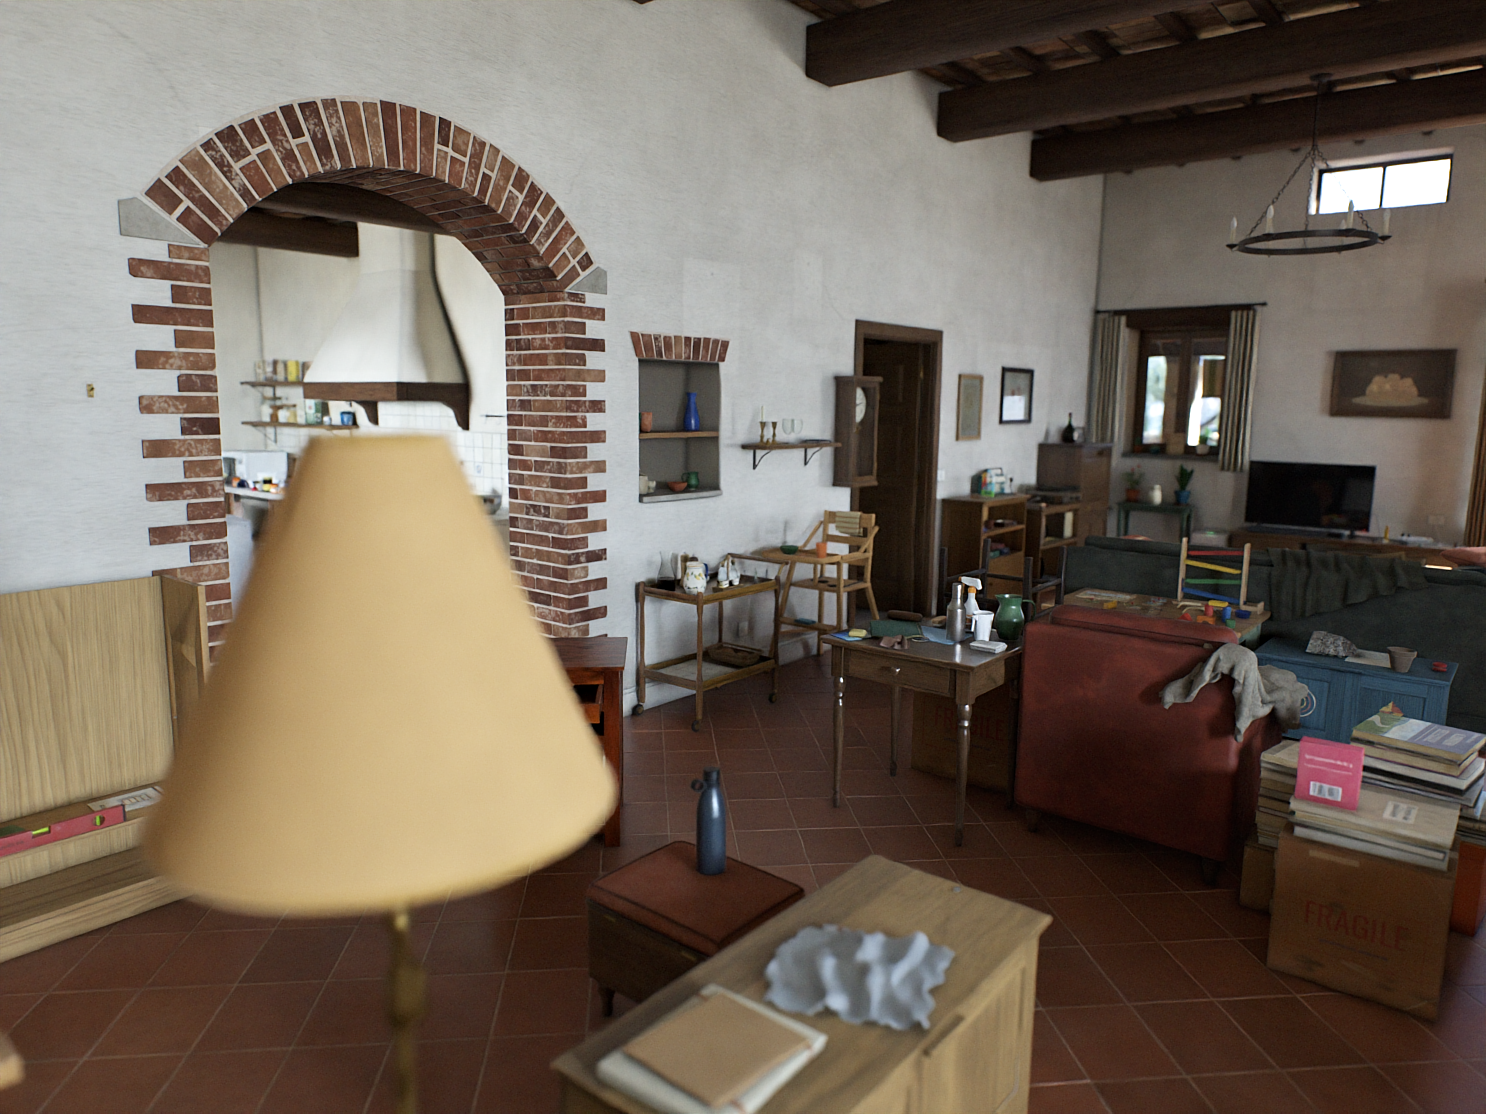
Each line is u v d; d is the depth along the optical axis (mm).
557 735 1070
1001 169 7950
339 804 918
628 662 5222
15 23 2936
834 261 6295
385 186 4244
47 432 3104
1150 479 9677
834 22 5707
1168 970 2937
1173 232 9306
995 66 6732
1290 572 5254
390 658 961
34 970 2864
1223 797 3354
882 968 2009
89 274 3148
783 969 2001
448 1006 2720
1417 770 3171
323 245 7334
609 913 2588
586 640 3953
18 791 3125
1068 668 3650
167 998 2740
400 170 3957
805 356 6159
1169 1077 2472
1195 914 3263
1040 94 6619
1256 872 3279
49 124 3026
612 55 4714
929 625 4206
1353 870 2785
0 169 2945
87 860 3299
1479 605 4762
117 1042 2553
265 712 945
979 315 7915
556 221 4552
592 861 3584
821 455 6405
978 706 4281
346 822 915
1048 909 3284
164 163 3281
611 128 4756
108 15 3116
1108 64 6325
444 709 971
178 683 3382
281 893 897
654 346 5128
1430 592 4880
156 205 3274
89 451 3199
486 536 1082
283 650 958
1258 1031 2657
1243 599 5281
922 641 3910
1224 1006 2766
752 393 5793
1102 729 3593
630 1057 1688
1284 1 5605
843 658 3971
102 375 3205
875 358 7676
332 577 970
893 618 4298
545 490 4878
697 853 2665
